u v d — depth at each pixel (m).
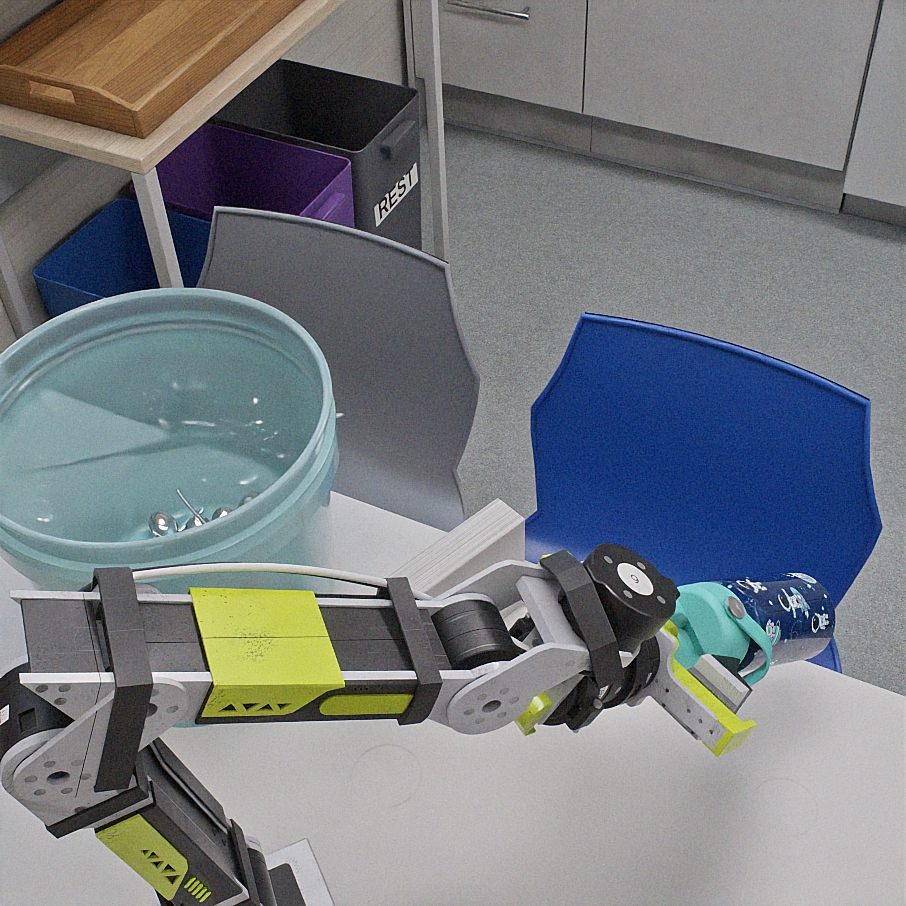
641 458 1.517
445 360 1.586
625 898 1.017
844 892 1.013
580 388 1.484
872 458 2.343
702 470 1.485
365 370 1.678
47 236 2.133
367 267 1.577
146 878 0.750
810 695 1.143
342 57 2.833
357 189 2.345
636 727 1.128
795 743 1.110
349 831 1.069
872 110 2.598
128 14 1.964
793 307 2.656
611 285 2.733
